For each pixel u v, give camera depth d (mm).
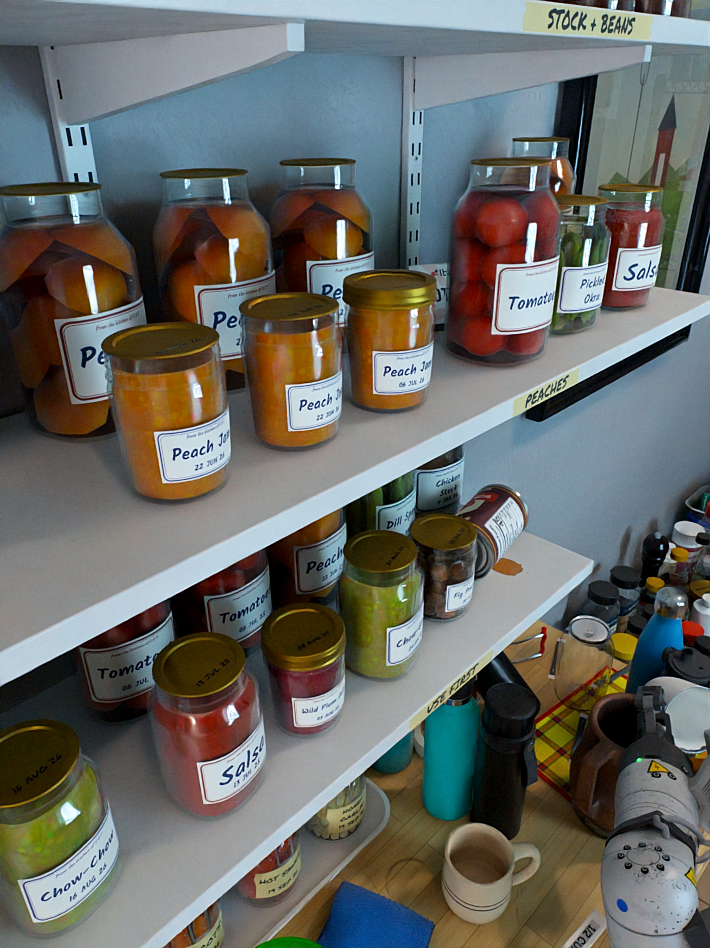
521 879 925
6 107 527
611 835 616
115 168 599
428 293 540
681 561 1783
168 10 300
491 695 926
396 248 876
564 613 1714
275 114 692
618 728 1039
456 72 753
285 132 707
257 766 581
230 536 425
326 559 768
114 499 466
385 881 963
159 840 560
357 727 656
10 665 345
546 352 712
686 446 1971
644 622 1656
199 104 633
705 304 868
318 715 628
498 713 901
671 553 1796
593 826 1007
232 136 667
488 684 1148
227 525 436
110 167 596
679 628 1075
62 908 482
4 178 541
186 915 515
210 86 635
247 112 670
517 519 867
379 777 1108
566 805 1061
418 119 815
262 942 875
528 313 649
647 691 796
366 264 675
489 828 923
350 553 672
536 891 948
